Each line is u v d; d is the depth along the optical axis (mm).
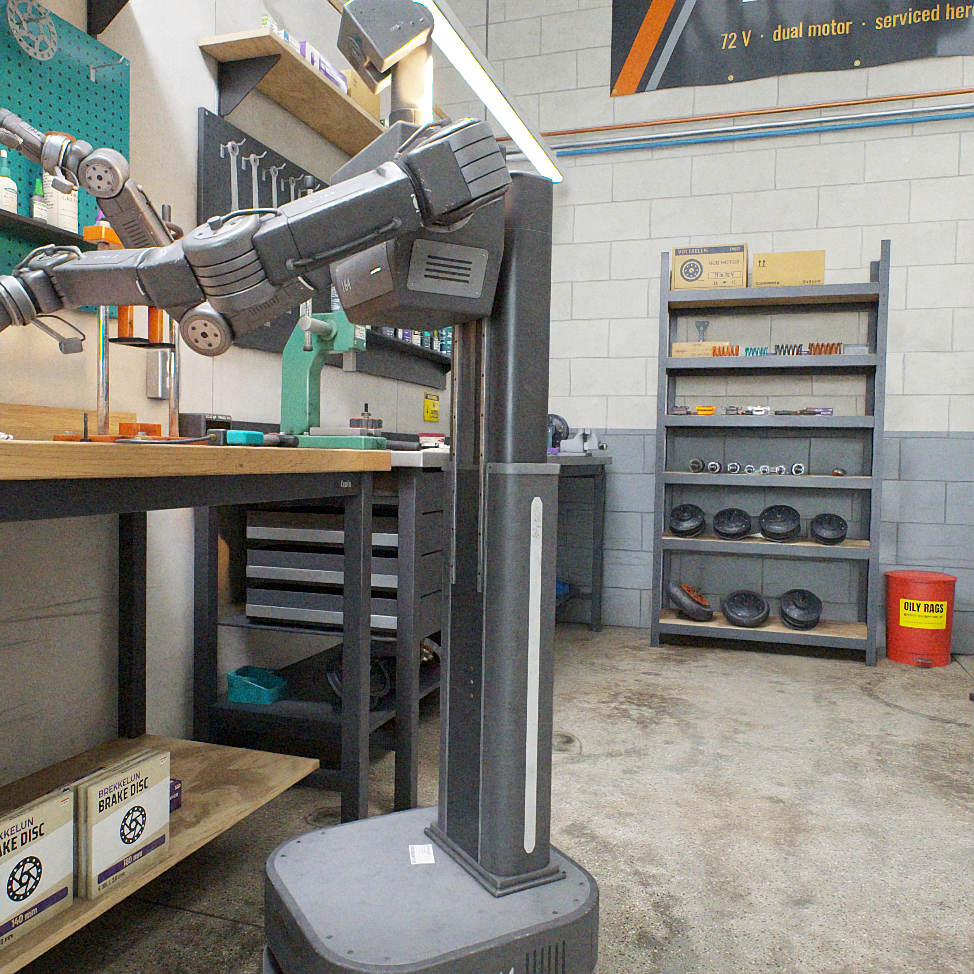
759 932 1600
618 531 4471
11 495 969
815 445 4154
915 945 1566
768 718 2931
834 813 2149
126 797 1341
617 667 3604
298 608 2229
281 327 2637
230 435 1353
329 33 2907
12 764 1768
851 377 4095
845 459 4113
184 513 2263
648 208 4375
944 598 3716
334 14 2935
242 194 2426
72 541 1902
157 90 2117
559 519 4570
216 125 2305
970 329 3930
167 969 1450
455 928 1149
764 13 4165
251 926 1586
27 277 1069
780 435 4204
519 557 1239
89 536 1949
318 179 2823
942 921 1651
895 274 4022
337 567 2189
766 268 3818
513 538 1237
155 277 988
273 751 2514
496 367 1255
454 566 1356
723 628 3909
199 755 1894
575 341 4515
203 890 1713
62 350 1117
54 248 1096
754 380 4236
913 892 1760
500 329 1246
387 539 2135
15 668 1768
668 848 1937
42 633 1831
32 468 950
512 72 4581
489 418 1273
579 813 2119
